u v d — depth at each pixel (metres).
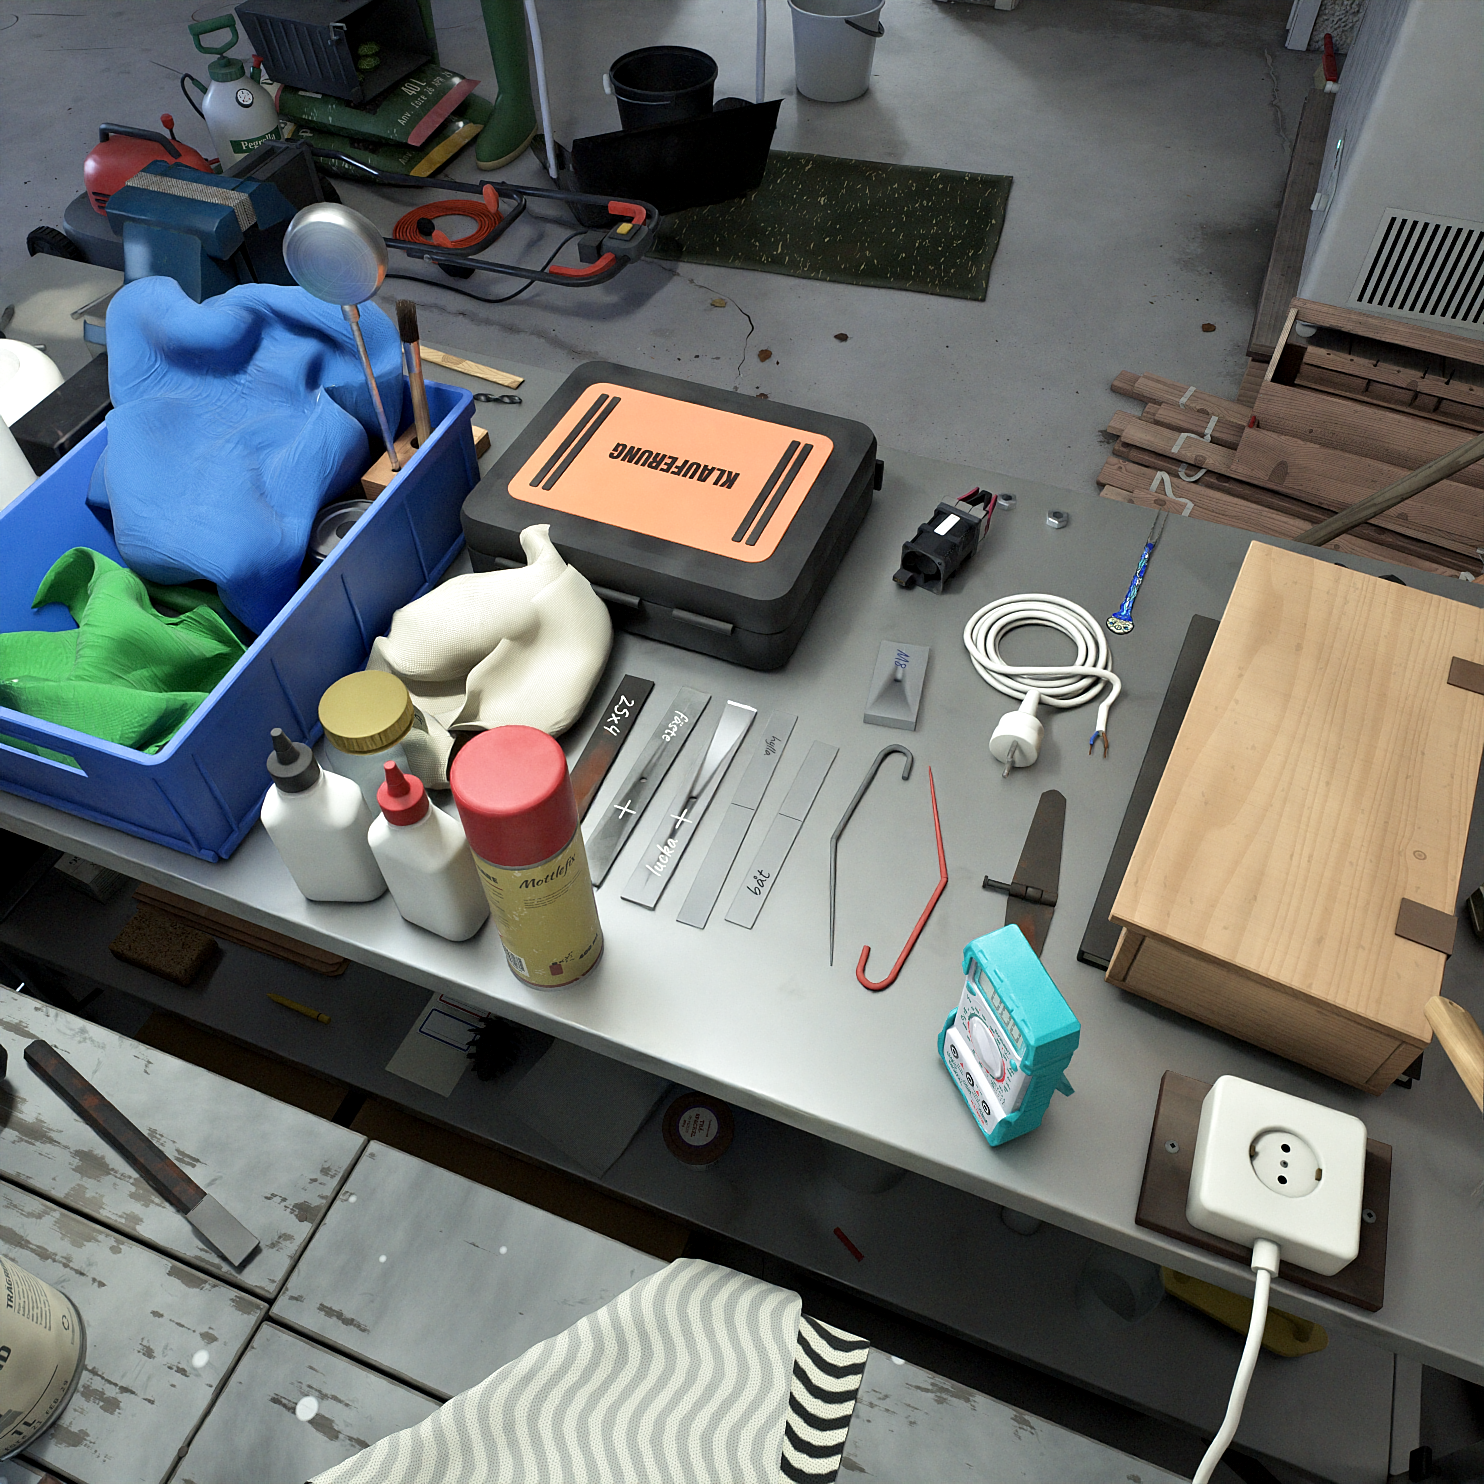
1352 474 2.273
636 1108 1.367
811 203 3.236
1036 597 1.016
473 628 0.930
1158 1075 0.761
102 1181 0.867
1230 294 2.944
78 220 2.972
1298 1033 0.727
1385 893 0.736
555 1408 0.768
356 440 0.975
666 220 3.188
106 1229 0.847
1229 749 0.807
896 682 0.954
